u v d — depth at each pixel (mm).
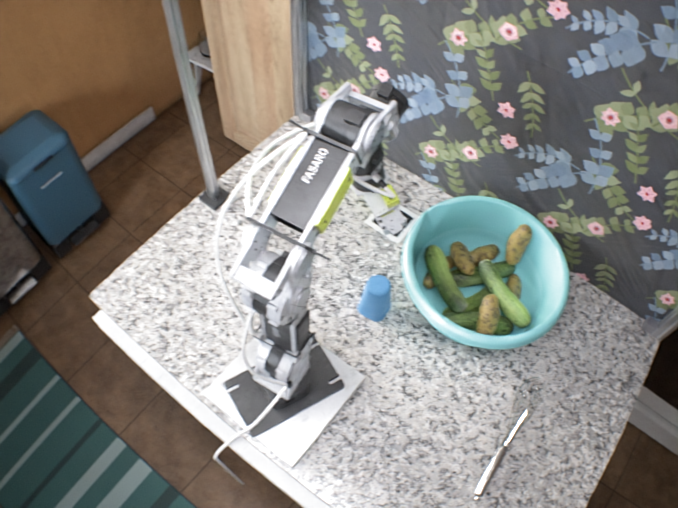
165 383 1020
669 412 1462
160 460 1629
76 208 1947
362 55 1139
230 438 968
